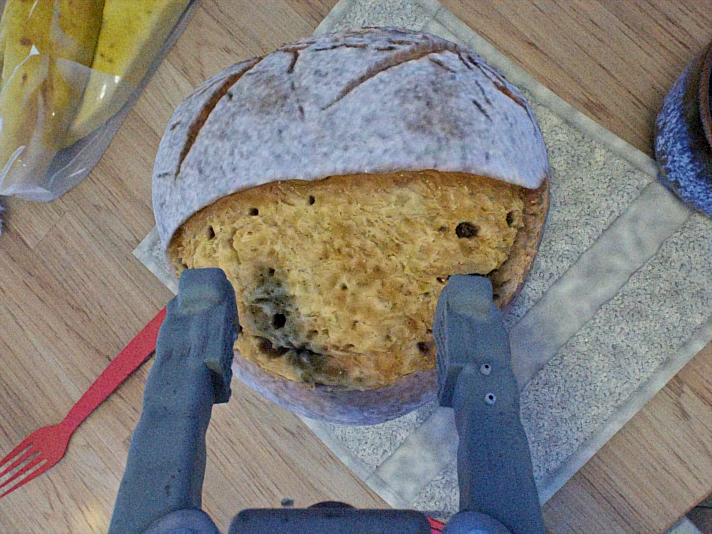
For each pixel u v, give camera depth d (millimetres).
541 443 283
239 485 318
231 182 219
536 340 284
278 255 205
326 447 308
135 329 332
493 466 120
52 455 334
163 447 120
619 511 279
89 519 336
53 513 341
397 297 194
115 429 334
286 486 313
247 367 232
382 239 195
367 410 224
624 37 282
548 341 283
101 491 335
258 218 211
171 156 248
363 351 201
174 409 130
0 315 350
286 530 72
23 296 347
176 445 121
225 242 216
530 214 214
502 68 289
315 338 204
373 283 194
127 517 106
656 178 274
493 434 128
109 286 336
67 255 342
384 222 195
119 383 323
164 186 251
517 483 117
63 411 341
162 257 325
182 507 110
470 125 201
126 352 322
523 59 291
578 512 282
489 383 141
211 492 321
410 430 296
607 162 279
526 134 214
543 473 282
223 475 320
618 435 279
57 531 340
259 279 211
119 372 323
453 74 211
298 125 212
